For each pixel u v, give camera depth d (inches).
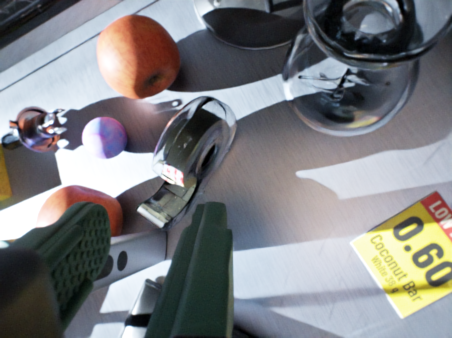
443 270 8.35
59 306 3.87
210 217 4.30
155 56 9.01
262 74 10.29
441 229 8.47
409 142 8.99
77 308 4.08
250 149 10.10
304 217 9.45
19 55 12.76
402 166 8.96
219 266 3.22
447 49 9.02
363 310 8.77
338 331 8.86
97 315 10.72
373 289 8.77
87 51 12.09
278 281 9.42
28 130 10.80
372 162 9.17
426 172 8.79
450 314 8.26
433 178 8.73
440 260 8.39
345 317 8.86
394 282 8.60
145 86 9.73
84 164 11.53
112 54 8.90
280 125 9.95
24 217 11.92
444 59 9.01
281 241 9.54
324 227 9.28
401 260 8.62
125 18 9.17
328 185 9.39
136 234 8.71
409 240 8.63
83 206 4.78
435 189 8.69
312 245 9.31
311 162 9.59
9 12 11.57
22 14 11.61
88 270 4.63
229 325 2.75
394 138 9.10
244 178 10.03
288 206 9.61
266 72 10.26
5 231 12.06
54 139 11.71
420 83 9.09
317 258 9.23
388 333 8.55
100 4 12.01
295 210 9.54
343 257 9.06
